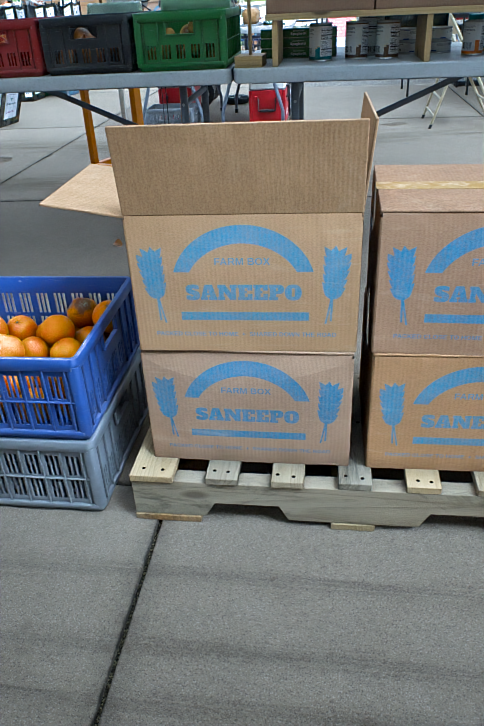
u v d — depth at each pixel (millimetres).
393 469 1439
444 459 1233
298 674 1018
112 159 995
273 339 1146
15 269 2636
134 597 1178
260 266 1076
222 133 951
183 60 2046
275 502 1273
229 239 1058
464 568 1186
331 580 1177
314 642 1067
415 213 1001
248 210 1028
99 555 1257
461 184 1113
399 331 1108
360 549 1239
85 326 1502
